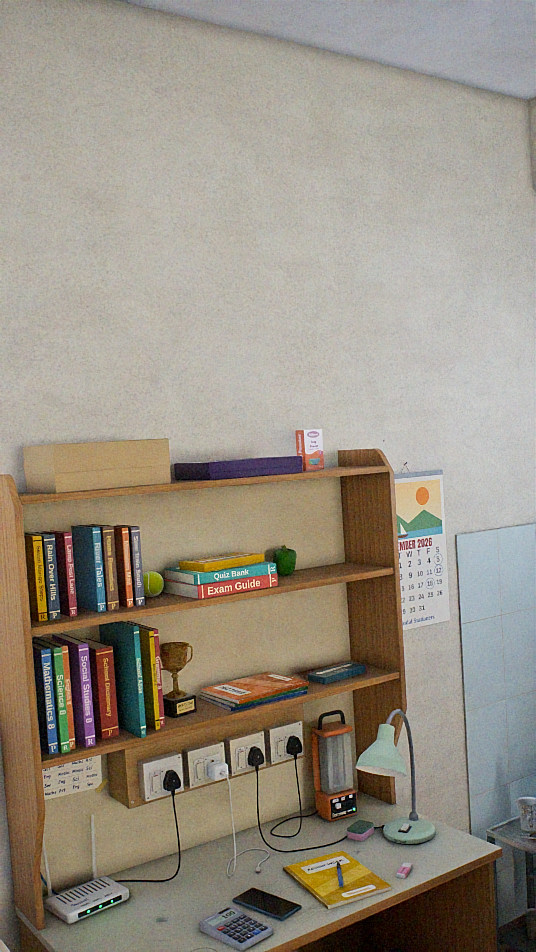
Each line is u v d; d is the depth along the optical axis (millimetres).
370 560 2691
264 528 2624
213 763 2332
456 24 2648
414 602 2969
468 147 3123
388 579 2631
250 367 2620
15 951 2226
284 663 2662
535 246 3316
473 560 3118
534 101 3275
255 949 1953
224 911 2086
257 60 2635
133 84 2413
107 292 2371
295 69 2712
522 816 3055
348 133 2825
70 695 2098
